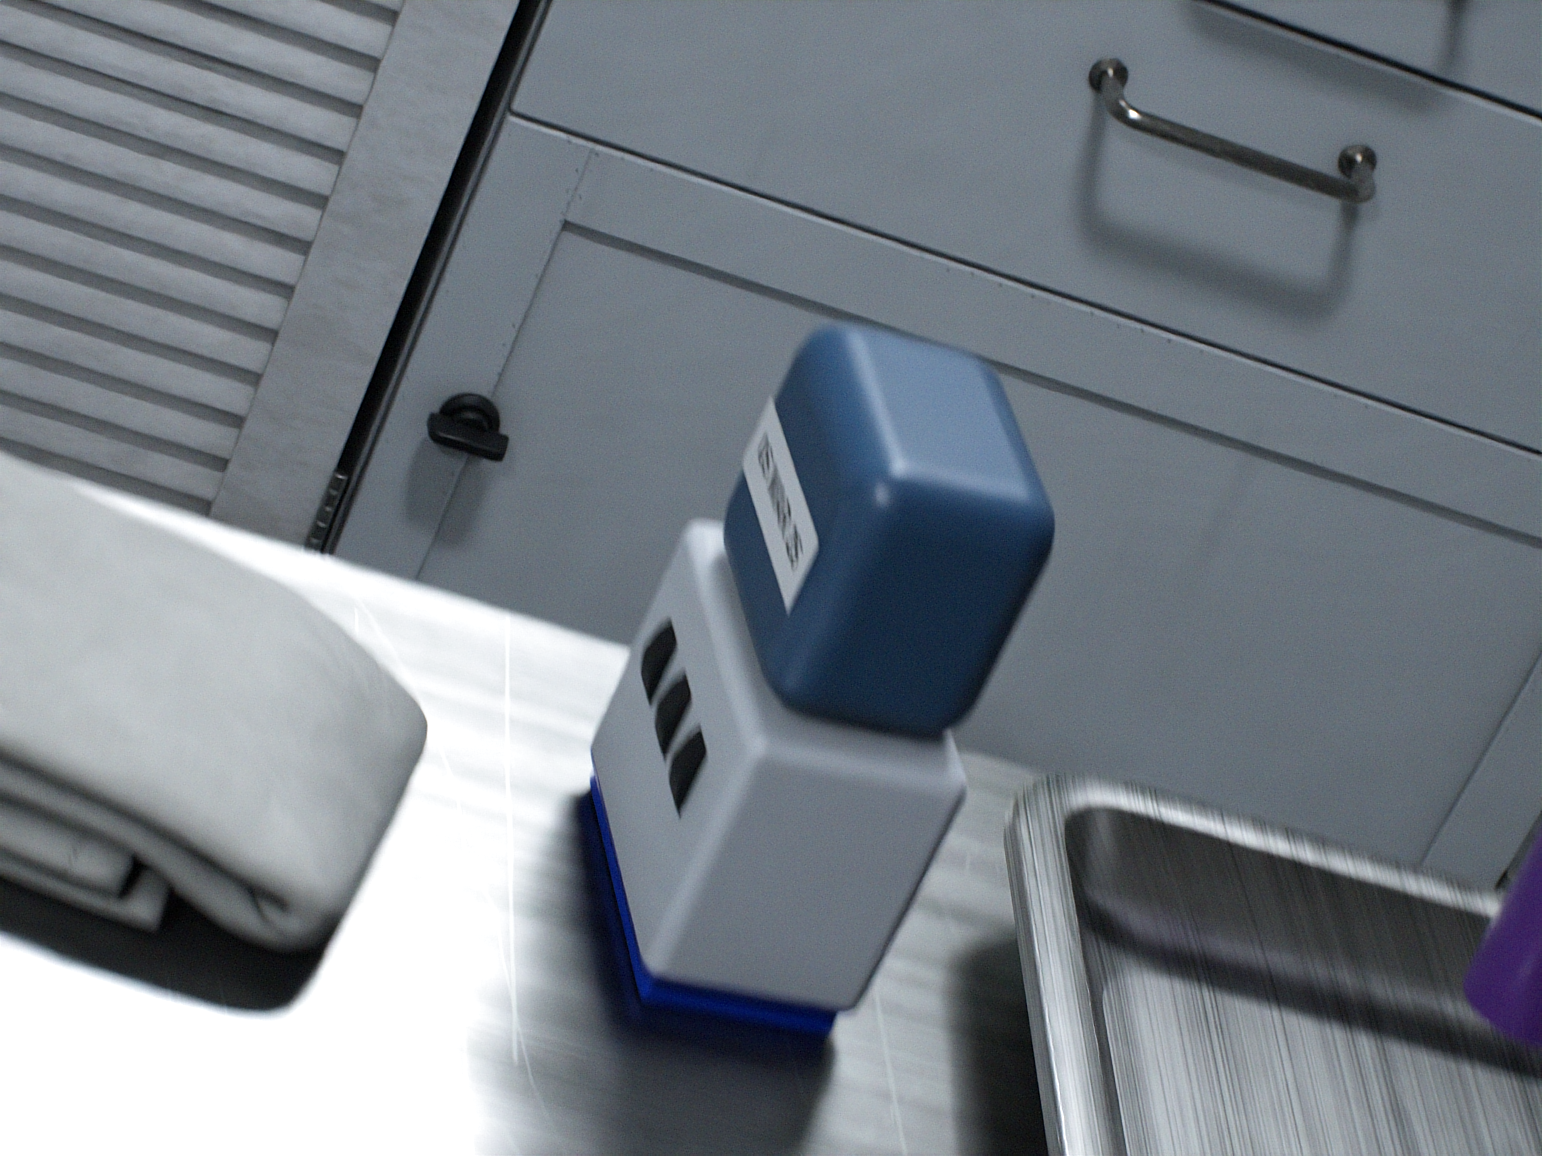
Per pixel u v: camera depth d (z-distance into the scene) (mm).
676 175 2099
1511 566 2240
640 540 2214
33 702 553
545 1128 555
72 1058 532
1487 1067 641
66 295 2128
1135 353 2160
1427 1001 642
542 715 631
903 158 2098
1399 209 2122
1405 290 2146
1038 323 2149
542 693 636
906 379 568
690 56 2065
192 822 550
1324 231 2127
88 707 557
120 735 554
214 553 597
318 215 2112
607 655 651
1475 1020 644
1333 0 2060
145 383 2154
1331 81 2083
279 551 640
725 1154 564
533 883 597
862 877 575
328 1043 552
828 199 2108
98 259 2117
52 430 2170
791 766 562
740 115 2083
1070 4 2057
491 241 2115
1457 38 2073
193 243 2113
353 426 2263
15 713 550
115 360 2148
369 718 590
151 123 2079
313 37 2066
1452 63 2080
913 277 2133
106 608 576
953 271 2132
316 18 2053
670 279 2134
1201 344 2160
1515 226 2129
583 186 2100
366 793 580
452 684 629
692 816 573
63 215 2112
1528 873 562
